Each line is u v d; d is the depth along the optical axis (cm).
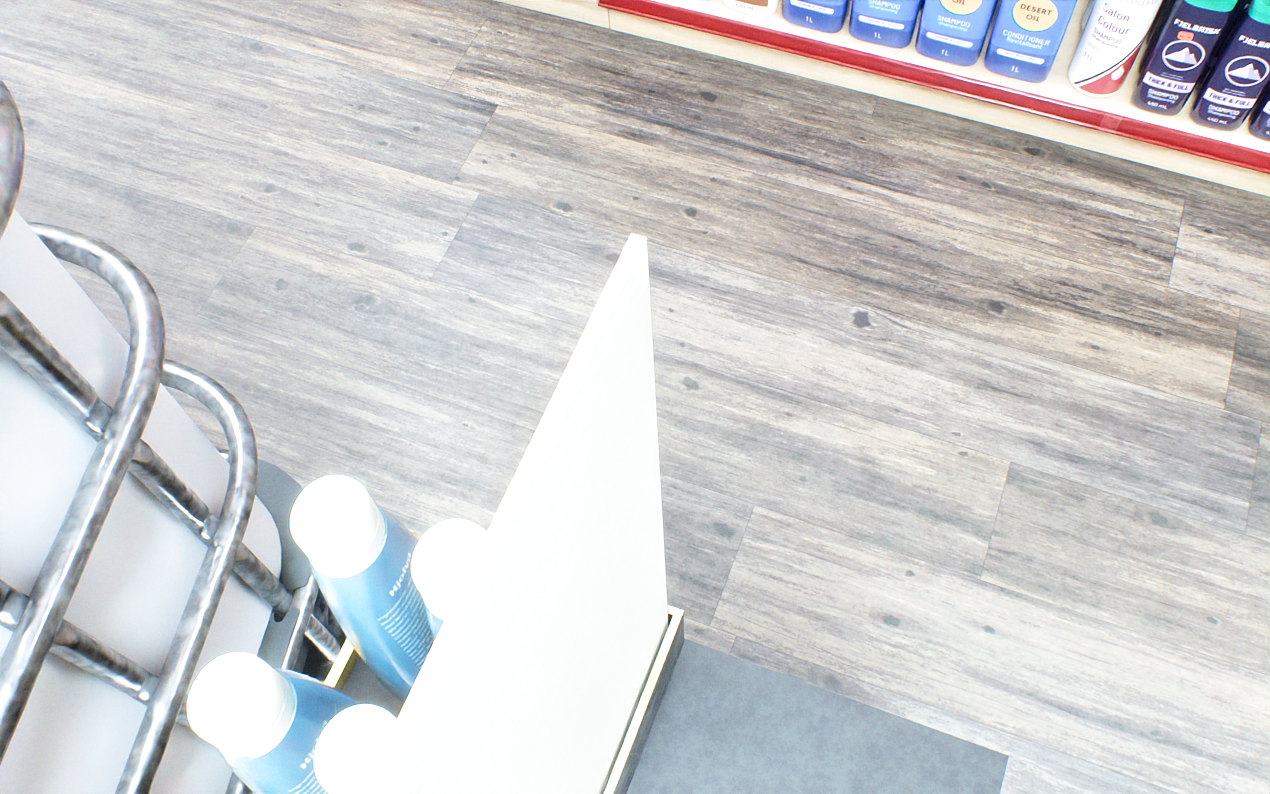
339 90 196.4
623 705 49.6
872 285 172.0
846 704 57.8
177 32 205.3
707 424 161.9
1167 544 150.2
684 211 180.3
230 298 176.1
